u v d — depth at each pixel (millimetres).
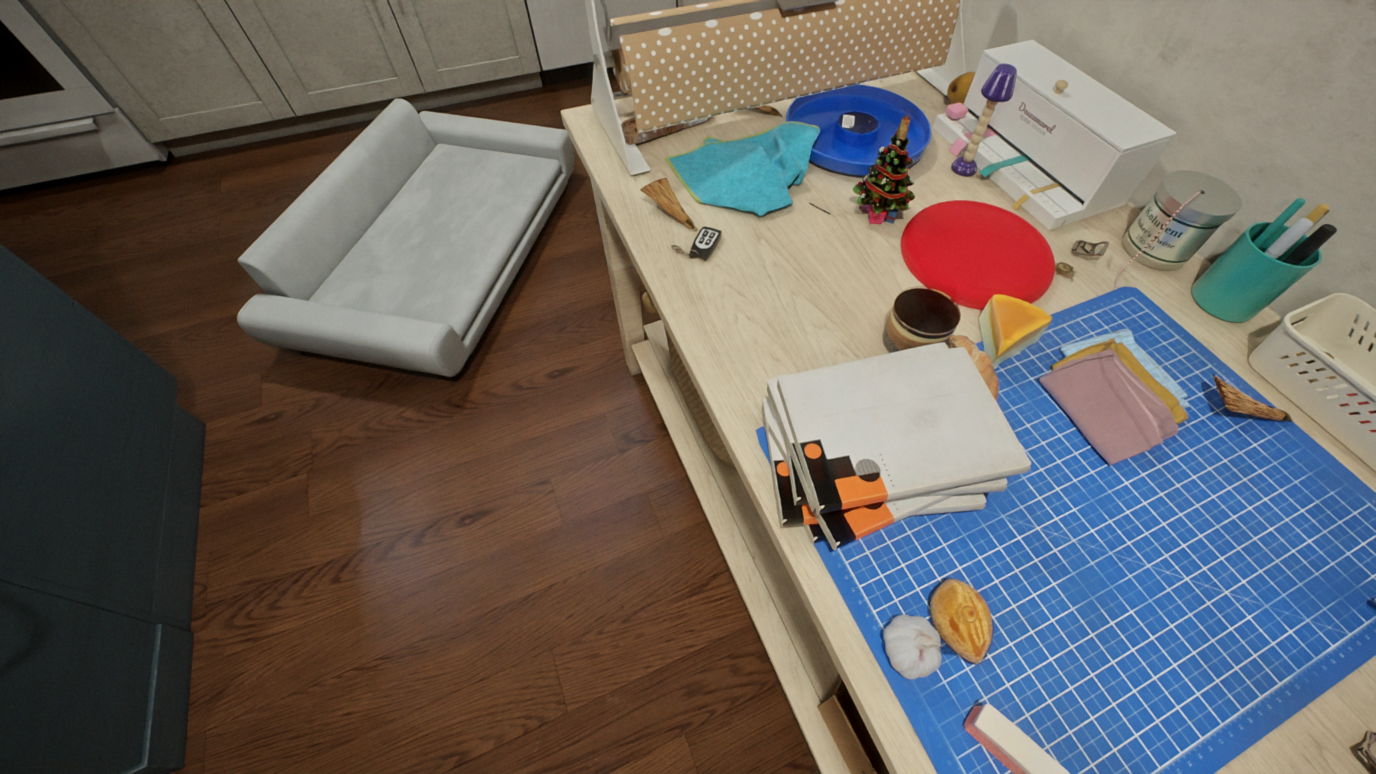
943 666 515
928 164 961
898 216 881
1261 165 763
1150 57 843
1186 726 493
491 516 1351
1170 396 675
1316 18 670
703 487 1247
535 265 1836
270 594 1236
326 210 1584
